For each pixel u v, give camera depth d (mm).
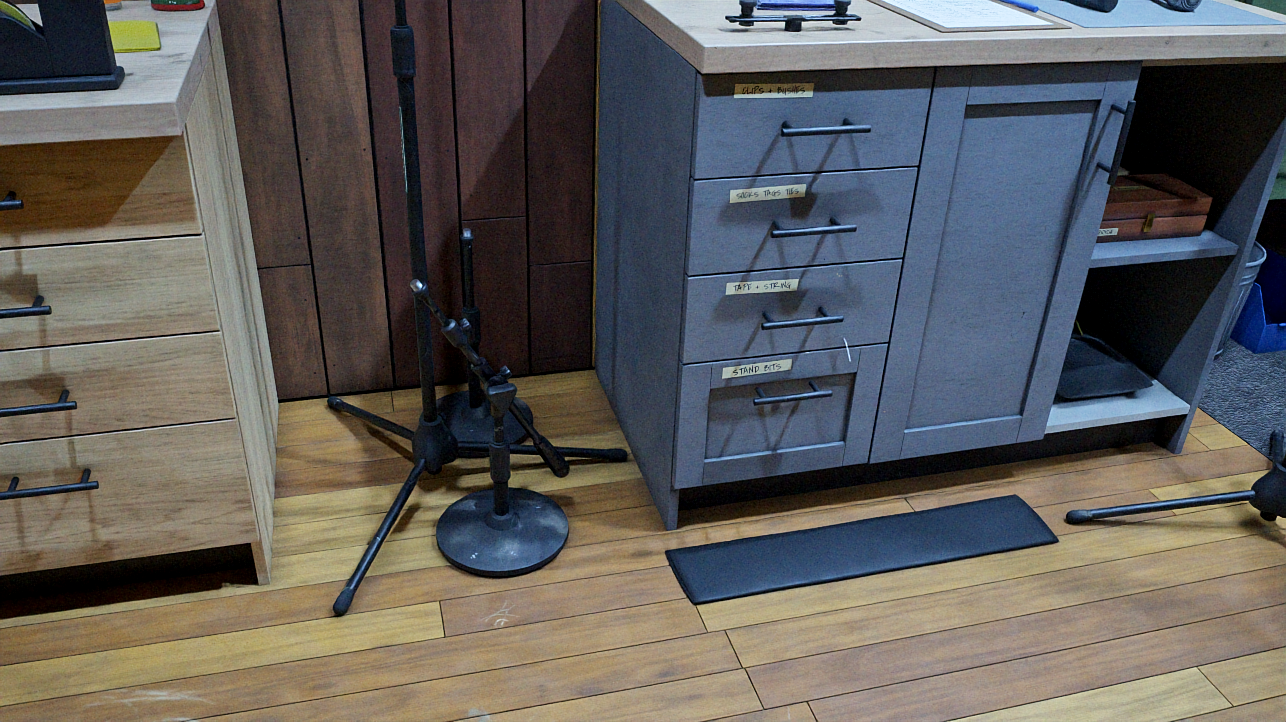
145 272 1390
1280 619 1717
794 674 1584
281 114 1907
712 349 1679
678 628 1660
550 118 2044
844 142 1559
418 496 1930
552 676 1564
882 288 1708
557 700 1524
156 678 1531
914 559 1813
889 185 1616
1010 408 1927
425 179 2040
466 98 1983
